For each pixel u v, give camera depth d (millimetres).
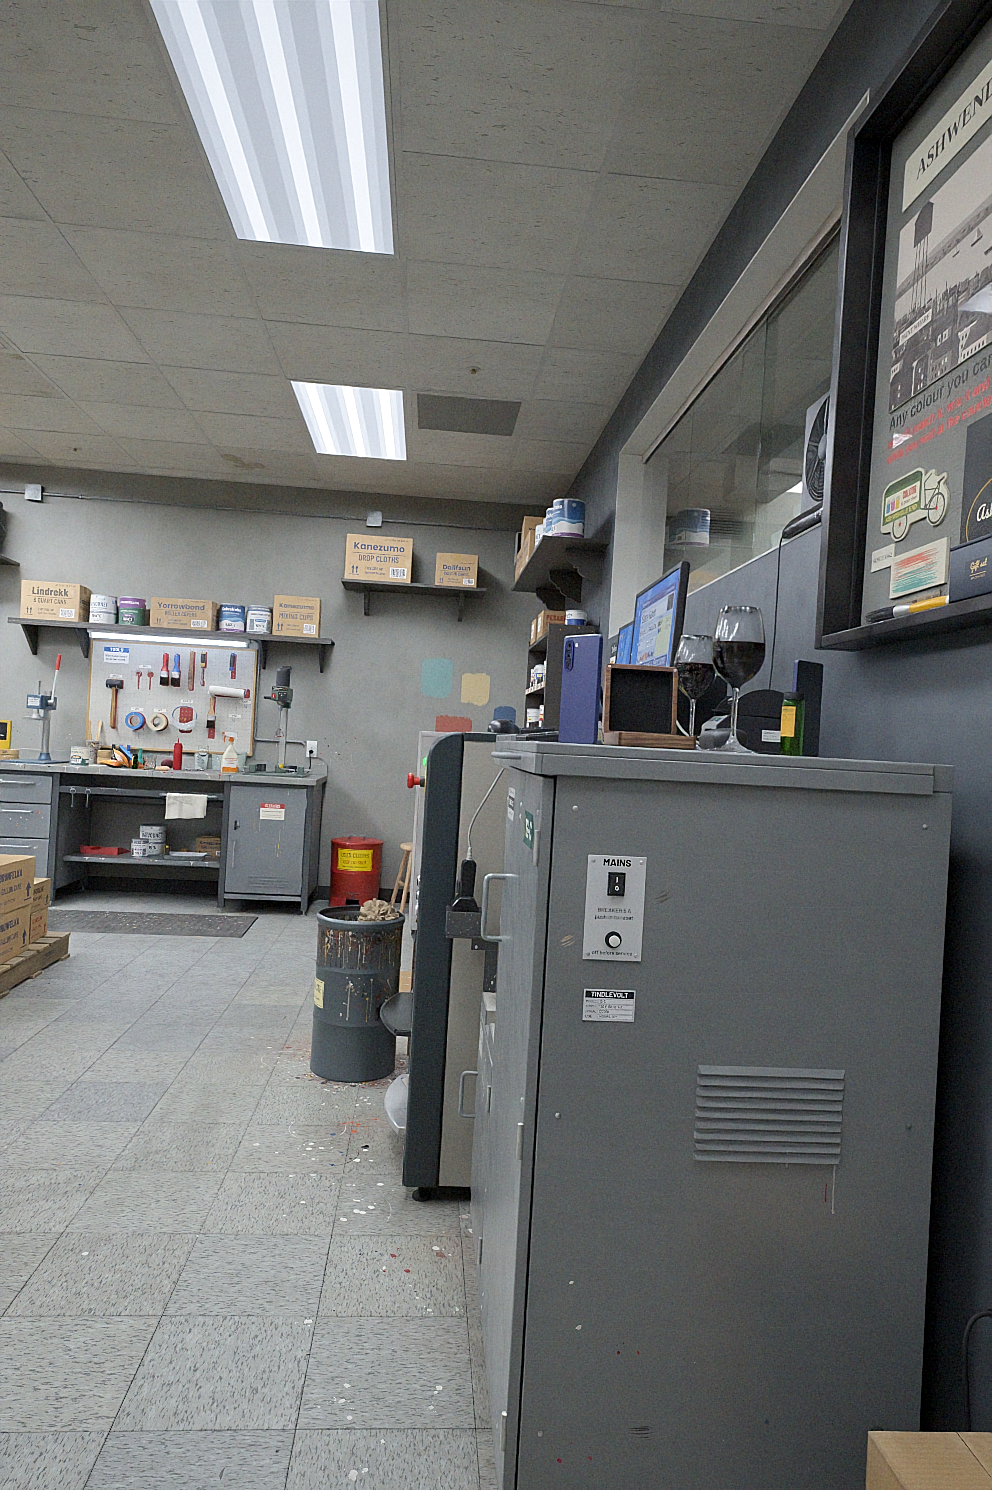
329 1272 2040
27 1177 2389
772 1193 1355
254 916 5780
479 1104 2086
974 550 1354
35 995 3939
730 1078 1348
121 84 2533
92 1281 1964
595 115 2539
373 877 6224
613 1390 1340
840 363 1862
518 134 2635
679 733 2202
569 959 1329
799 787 1343
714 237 3090
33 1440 1532
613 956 1332
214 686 6376
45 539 6379
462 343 4022
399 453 5620
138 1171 2449
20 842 5775
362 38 2312
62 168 2932
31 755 6362
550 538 4599
